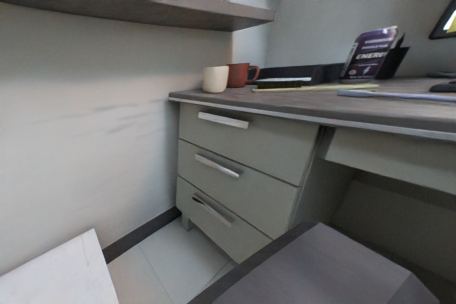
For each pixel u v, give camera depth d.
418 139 0.296
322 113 0.334
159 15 0.487
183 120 0.695
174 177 0.878
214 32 0.746
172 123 0.763
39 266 0.542
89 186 0.621
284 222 0.470
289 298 0.119
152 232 0.893
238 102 0.452
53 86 0.474
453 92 0.393
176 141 0.811
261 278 0.129
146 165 0.748
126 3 0.393
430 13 0.655
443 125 0.255
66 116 0.512
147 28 0.576
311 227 0.167
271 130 0.443
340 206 0.886
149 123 0.692
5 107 0.432
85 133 0.558
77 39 0.475
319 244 0.152
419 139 0.295
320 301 0.119
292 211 0.458
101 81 0.540
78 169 0.580
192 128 0.663
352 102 0.361
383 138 0.318
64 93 0.493
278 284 0.126
